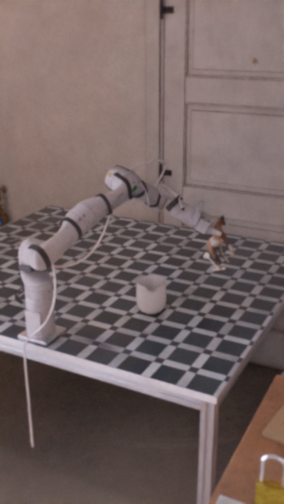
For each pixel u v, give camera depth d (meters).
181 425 2.809
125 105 3.116
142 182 2.260
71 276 2.524
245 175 2.955
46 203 3.568
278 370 3.228
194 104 2.949
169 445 2.681
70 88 3.230
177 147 3.063
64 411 2.914
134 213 3.314
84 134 3.288
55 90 3.276
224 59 2.810
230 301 2.296
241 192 2.992
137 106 3.087
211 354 1.946
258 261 2.657
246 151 2.912
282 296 2.333
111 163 3.272
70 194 3.467
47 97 3.315
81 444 2.692
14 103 3.429
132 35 2.969
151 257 2.710
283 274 2.525
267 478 1.301
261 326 2.114
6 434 2.759
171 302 2.293
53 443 2.699
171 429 2.782
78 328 2.112
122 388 3.087
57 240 1.942
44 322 1.948
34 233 3.013
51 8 3.120
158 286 2.152
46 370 3.246
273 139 2.833
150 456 2.616
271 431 1.425
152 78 2.985
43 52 3.230
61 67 3.211
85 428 2.794
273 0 2.627
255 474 1.313
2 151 3.586
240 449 1.388
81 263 2.652
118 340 2.033
